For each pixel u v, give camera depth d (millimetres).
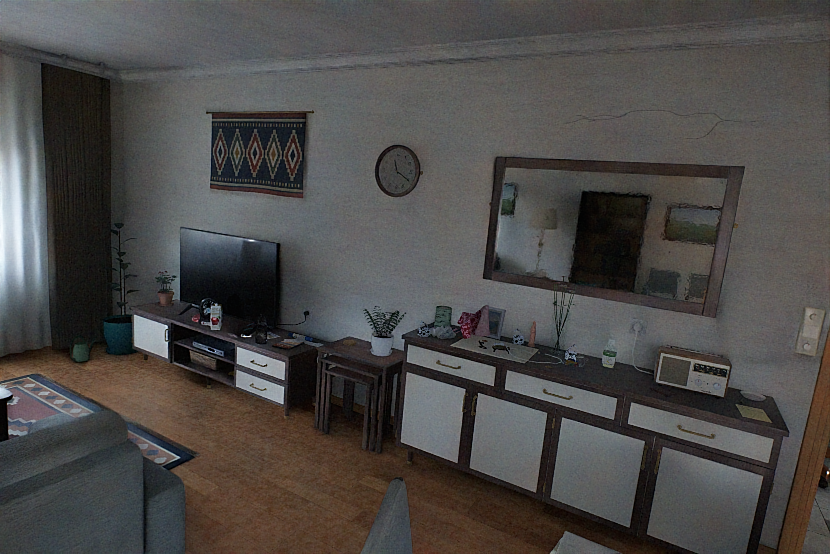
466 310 3084
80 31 3308
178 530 1664
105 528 1413
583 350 2748
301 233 3707
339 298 3587
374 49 3121
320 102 3491
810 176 2175
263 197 3867
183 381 3872
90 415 1473
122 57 3961
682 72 2376
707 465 2094
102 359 4174
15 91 3807
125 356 4286
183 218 4390
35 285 4099
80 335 4091
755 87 2241
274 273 3514
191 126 4209
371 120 3293
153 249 4661
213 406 3493
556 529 2483
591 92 2590
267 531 2287
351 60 3278
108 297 4596
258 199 3897
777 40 2176
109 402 3415
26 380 3634
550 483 2457
